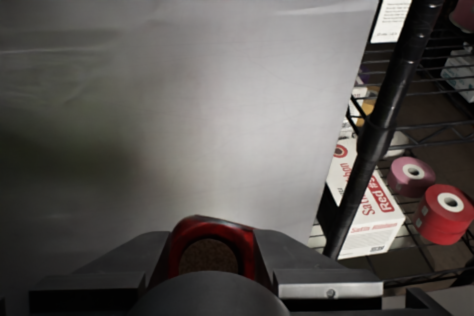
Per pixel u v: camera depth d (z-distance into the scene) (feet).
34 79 0.971
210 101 1.110
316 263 0.512
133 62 0.983
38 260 1.516
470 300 2.022
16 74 0.953
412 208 6.222
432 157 7.108
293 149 1.309
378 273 2.686
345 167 2.327
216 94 1.096
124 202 1.358
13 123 1.052
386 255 2.792
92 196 1.309
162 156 1.232
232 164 1.312
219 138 1.217
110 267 0.500
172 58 0.993
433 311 0.377
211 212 1.482
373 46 10.186
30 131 1.080
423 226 2.352
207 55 1.004
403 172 2.621
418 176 2.597
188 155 1.247
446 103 8.367
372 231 2.095
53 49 0.924
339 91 1.162
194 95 1.086
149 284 0.457
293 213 1.578
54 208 1.320
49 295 0.386
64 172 1.210
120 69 0.991
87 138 1.131
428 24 1.034
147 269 0.491
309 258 0.530
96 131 1.118
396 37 1.725
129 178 1.277
